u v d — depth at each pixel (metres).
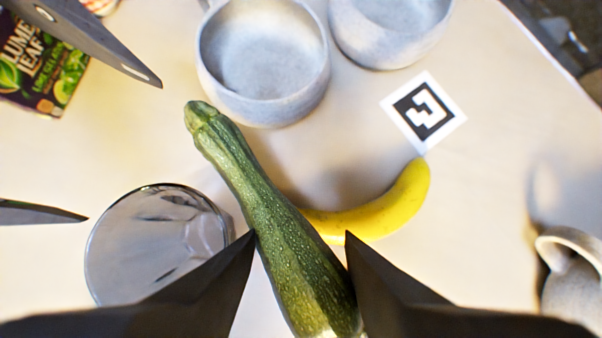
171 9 0.259
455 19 0.285
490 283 0.226
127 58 0.109
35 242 0.204
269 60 0.247
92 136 0.226
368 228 0.189
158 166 0.225
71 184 0.216
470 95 0.265
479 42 0.281
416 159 0.229
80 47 0.119
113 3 0.244
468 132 0.256
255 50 0.247
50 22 0.107
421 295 0.069
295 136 0.241
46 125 0.224
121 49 0.107
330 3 0.230
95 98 0.233
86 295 0.199
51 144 0.221
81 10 0.099
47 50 0.200
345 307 0.095
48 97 0.211
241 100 0.182
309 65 0.246
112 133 0.228
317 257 0.107
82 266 0.203
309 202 0.229
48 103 0.212
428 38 0.214
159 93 0.239
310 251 0.108
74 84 0.229
